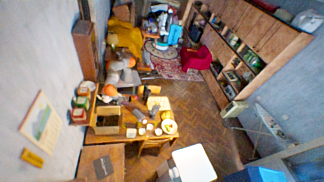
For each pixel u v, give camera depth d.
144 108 2.065
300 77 2.335
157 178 1.952
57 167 0.942
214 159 2.667
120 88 3.159
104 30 2.983
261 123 2.744
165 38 4.663
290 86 2.471
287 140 2.371
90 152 1.445
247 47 3.005
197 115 3.307
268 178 1.818
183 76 4.205
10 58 0.527
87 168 1.346
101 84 3.074
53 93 0.861
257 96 3.071
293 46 2.218
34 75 0.672
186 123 3.048
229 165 2.676
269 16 2.461
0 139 0.493
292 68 2.449
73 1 1.153
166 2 5.844
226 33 3.633
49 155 0.833
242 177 2.038
